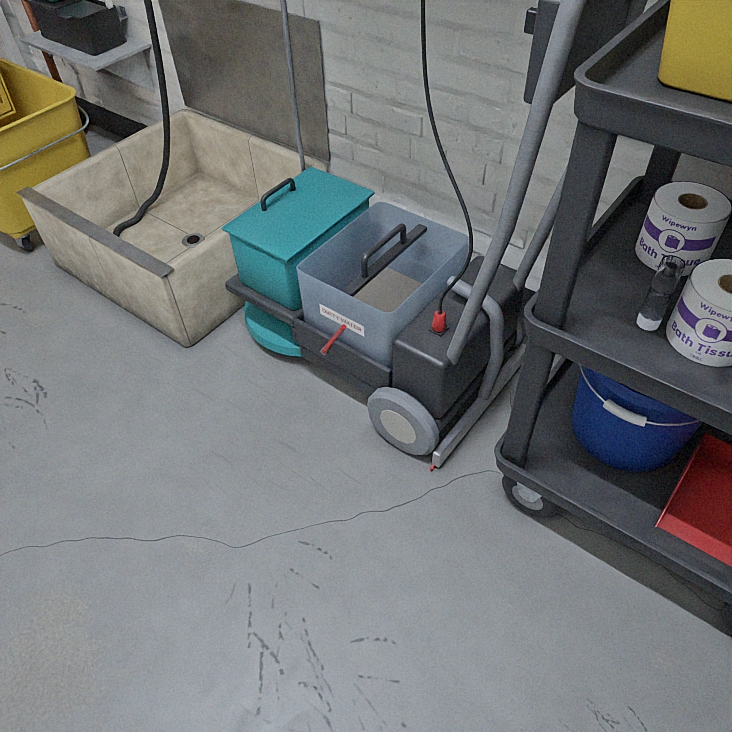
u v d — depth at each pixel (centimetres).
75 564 126.9
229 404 153.0
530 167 84.4
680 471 118.0
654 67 74.3
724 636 113.4
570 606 117.9
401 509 132.5
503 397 151.4
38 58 246.1
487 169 147.7
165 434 147.7
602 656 111.9
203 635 116.8
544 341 91.3
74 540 130.5
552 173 137.4
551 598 119.0
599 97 64.7
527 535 127.7
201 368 161.1
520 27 122.4
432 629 116.0
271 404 152.5
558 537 127.1
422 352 121.6
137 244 190.9
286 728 106.1
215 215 199.5
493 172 146.9
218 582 123.4
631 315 95.0
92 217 190.9
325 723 106.4
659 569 122.0
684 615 116.1
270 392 155.0
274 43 163.0
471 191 153.8
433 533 128.7
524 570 122.8
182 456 143.4
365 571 123.8
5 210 179.0
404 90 147.7
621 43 71.7
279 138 184.9
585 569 122.5
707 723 104.4
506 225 92.2
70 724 107.7
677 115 61.1
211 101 193.9
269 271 140.1
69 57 190.7
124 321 173.8
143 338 169.1
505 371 149.0
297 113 162.5
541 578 121.7
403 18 136.6
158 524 132.2
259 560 126.1
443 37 133.5
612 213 106.9
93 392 157.0
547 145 134.1
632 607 117.4
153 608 120.4
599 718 105.4
